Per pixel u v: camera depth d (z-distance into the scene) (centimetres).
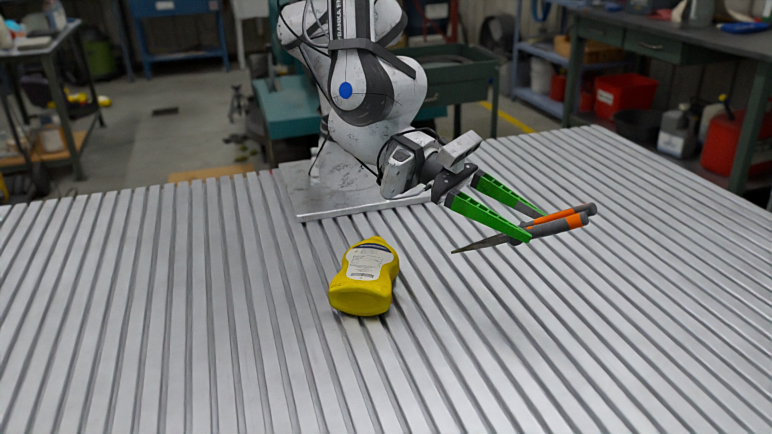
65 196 347.3
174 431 71.8
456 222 117.3
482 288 96.5
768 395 73.9
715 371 77.8
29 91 477.1
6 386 79.8
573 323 87.6
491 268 103.9
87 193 351.5
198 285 100.1
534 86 470.2
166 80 592.0
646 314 89.5
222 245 114.5
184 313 93.2
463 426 71.3
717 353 81.1
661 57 302.3
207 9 581.5
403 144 88.7
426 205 124.3
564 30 473.9
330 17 82.9
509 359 81.1
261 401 75.9
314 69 118.2
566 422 72.5
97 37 573.7
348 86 82.0
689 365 78.9
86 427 72.8
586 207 81.9
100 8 605.4
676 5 340.7
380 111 83.3
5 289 101.1
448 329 87.4
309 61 114.3
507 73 488.7
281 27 113.6
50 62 337.0
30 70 609.5
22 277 105.6
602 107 375.8
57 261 108.9
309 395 76.4
